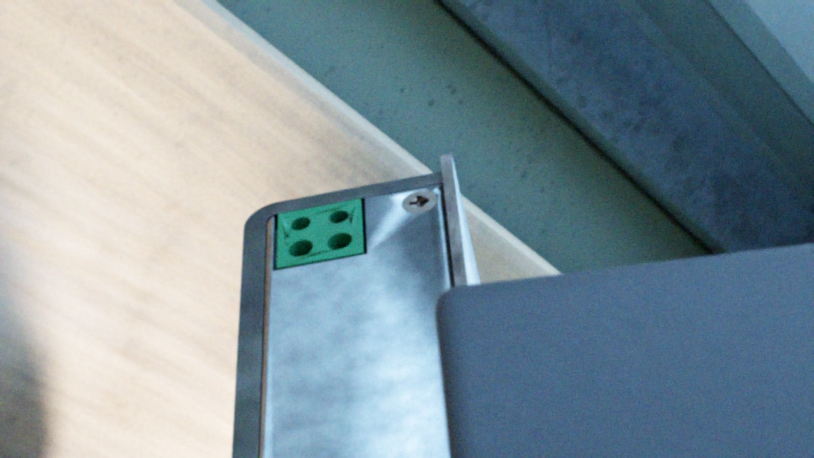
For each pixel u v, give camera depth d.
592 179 0.733
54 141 0.251
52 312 0.267
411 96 0.650
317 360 0.175
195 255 0.278
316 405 0.169
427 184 0.196
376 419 0.166
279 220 0.196
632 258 0.777
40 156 0.251
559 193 0.726
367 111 0.641
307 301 0.183
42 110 0.248
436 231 0.189
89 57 0.248
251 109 0.269
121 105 0.255
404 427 0.164
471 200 0.697
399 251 0.187
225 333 0.290
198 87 0.261
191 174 0.269
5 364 0.267
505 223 0.716
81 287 0.268
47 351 0.271
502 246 0.320
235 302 0.288
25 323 0.265
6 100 0.243
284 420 0.168
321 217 0.195
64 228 0.260
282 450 0.165
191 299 0.282
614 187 0.744
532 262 0.328
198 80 0.260
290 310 0.182
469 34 0.651
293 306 0.183
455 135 0.673
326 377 0.172
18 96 0.244
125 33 0.249
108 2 0.245
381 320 0.178
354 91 0.632
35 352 0.269
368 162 0.289
